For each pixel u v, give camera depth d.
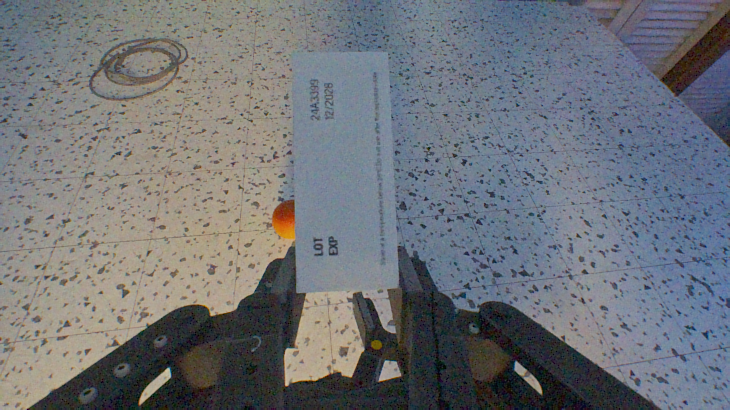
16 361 0.280
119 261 0.336
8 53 0.504
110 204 0.372
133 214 0.367
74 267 0.328
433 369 0.063
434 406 0.056
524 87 0.567
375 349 0.203
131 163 0.406
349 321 0.321
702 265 0.392
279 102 0.493
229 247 0.354
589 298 0.356
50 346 0.288
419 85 0.545
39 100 0.454
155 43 0.550
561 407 0.068
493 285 0.355
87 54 0.518
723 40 1.076
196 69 0.520
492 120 0.510
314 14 0.647
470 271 0.362
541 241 0.392
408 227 0.388
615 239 0.403
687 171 0.482
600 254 0.389
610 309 0.351
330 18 0.643
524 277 0.364
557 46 0.656
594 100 0.563
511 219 0.407
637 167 0.478
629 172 0.471
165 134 0.438
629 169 0.474
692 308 0.360
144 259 0.339
